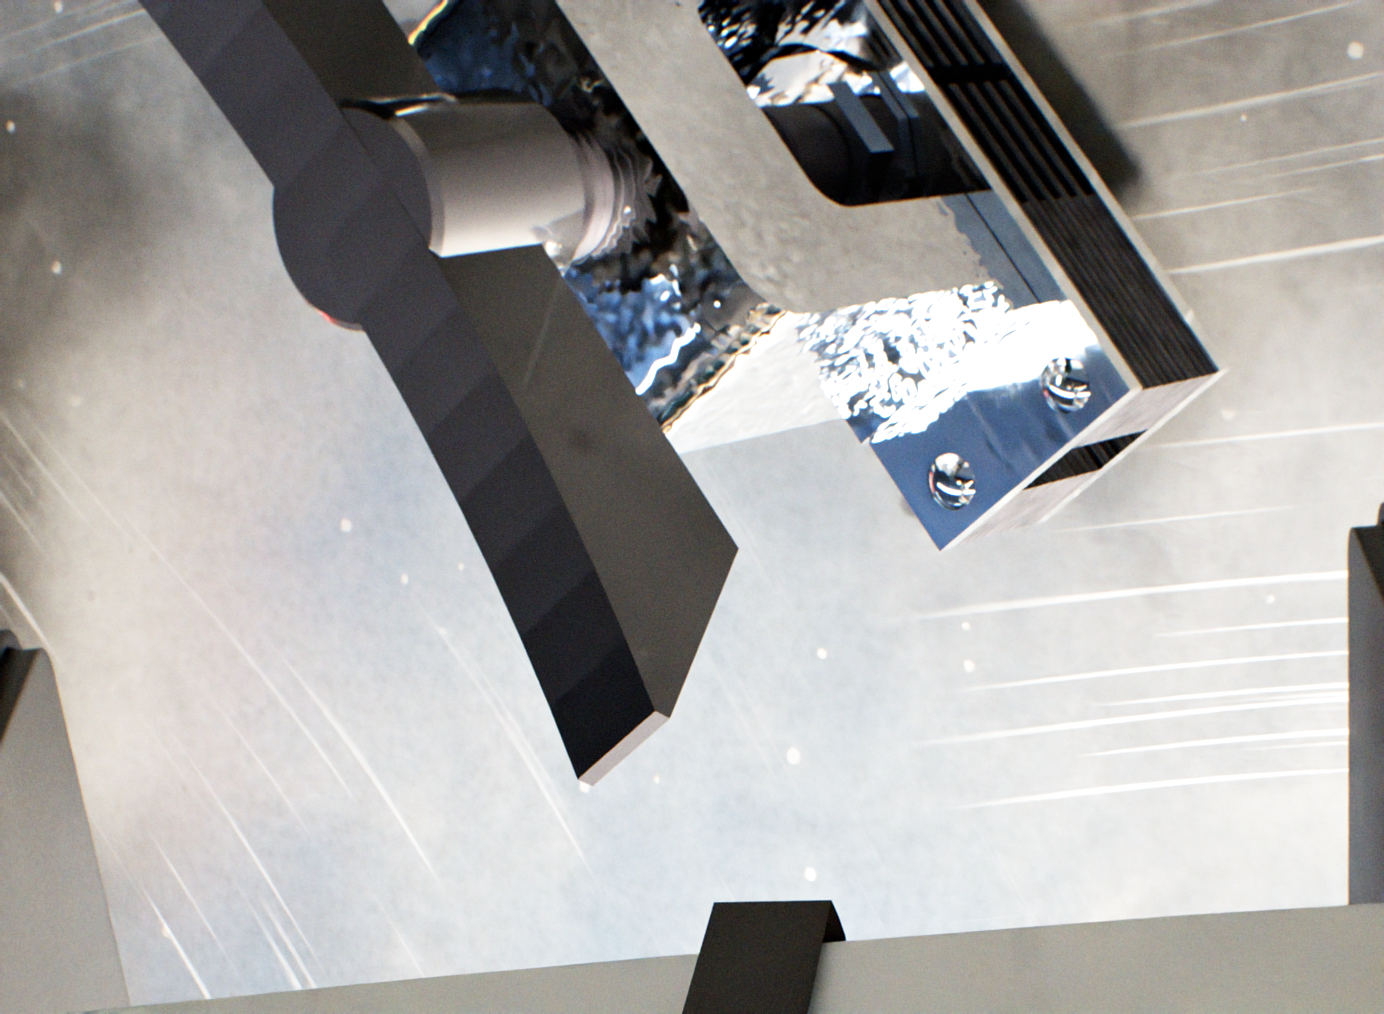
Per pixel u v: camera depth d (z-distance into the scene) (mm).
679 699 409
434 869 442
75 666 475
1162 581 363
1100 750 374
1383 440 342
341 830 451
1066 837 380
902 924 398
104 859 483
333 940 458
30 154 452
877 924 400
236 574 450
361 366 425
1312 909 128
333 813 451
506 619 422
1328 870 360
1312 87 335
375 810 446
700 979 125
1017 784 382
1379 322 338
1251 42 337
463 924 442
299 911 460
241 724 457
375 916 451
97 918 200
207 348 441
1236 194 344
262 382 437
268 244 429
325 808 452
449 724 433
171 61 431
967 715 383
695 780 411
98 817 481
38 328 460
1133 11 344
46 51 445
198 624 457
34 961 184
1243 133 341
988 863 388
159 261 442
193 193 435
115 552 463
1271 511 352
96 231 448
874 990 125
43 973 186
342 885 454
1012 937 128
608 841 422
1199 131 344
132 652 467
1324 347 343
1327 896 361
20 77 449
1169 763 369
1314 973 124
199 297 439
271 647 449
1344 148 334
